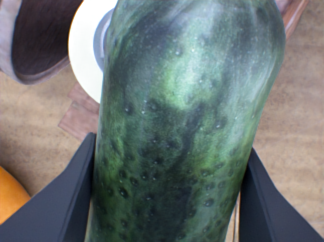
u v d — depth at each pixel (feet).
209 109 0.635
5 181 1.410
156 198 0.708
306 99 1.404
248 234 0.731
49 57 1.297
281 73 1.411
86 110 1.108
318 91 1.398
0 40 1.075
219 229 0.781
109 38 0.643
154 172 0.685
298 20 1.351
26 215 0.625
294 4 0.981
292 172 1.419
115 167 0.706
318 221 1.414
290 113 1.412
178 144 0.660
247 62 0.616
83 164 0.718
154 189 0.700
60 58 1.358
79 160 0.724
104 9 0.903
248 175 0.753
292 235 0.637
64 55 1.370
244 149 0.707
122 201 0.727
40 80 1.301
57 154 1.520
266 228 0.655
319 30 1.390
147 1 0.611
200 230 0.759
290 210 0.676
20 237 0.594
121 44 0.624
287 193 1.424
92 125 1.109
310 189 1.414
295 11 1.094
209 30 0.599
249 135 0.696
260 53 0.621
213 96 0.626
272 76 0.657
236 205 1.449
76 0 1.251
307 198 1.416
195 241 0.769
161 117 0.640
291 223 0.655
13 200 1.388
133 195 0.713
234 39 0.605
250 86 0.634
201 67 0.608
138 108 0.643
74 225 0.667
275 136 1.422
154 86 0.621
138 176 0.695
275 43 0.634
